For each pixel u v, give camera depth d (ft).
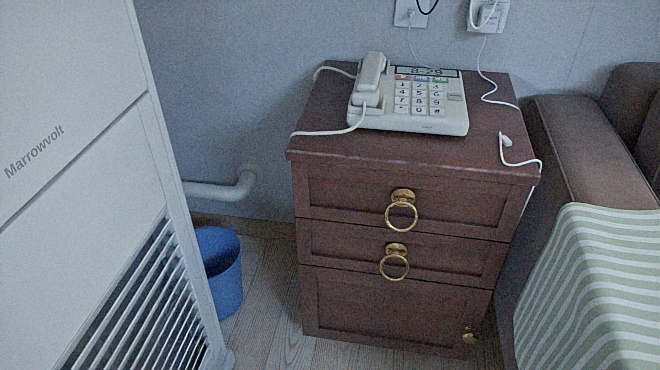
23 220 1.408
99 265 1.812
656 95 2.562
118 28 1.769
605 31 2.952
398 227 2.690
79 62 1.577
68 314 1.661
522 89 3.295
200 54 3.577
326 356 3.686
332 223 2.766
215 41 3.484
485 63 3.223
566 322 2.021
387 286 3.049
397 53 3.290
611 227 2.048
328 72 3.213
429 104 2.596
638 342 1.590
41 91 1.424
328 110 2.789
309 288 3.212
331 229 2.800
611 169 2.421
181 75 3.729
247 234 4.760
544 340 2.230
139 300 2.523
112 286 1.931
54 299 1.581
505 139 2.485
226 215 4.691
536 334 2.335
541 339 2.265
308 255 2.991
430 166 2.354
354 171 2.485
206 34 3.461
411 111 2.538
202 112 3.926
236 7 3.286
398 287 3.035
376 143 2.503
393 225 2.687
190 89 3.800
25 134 1.381
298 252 2.990
